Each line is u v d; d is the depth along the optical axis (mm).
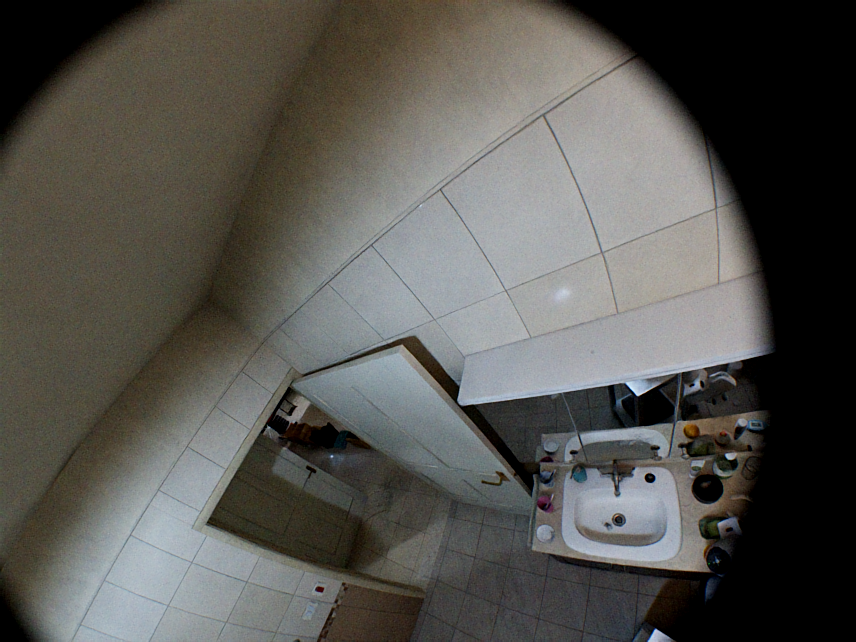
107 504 866
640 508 818
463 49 289
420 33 290
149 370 1107
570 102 279
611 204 365
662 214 318
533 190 426
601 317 550
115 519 870
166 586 908
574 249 471
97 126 190
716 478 545
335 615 1372
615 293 487
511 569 1571
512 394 651
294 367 1599
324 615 1330
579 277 510
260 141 540
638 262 409
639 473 834
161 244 538
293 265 908
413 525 2489
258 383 1448
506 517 1875
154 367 1124
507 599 1441
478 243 573
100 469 884
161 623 835
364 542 2777
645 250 384
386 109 422
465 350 881
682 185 263
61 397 520
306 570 1344
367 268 781
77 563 716
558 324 633
